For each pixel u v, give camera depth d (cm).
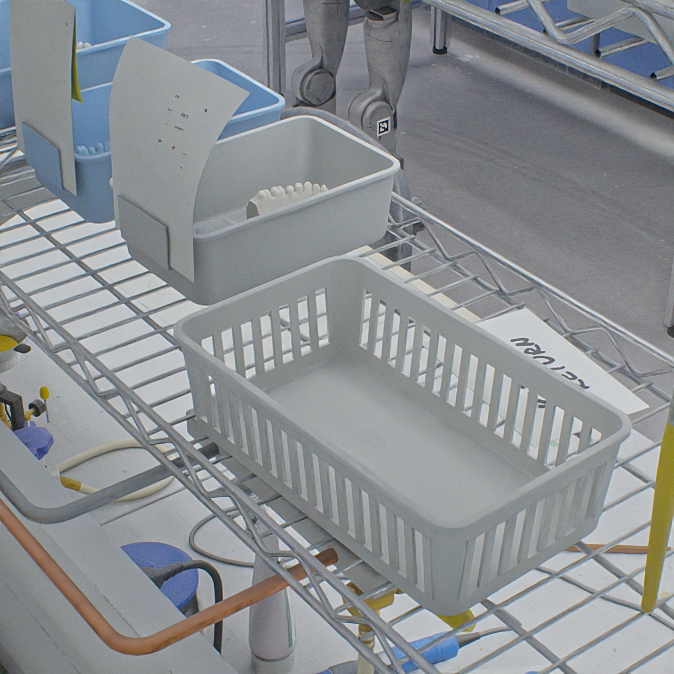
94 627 75.3
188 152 92.6
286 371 90.6
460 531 68.8
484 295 100.1
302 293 89.2
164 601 98.2
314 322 90.7
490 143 409.7
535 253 356.9
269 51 425.6
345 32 351.4
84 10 134.2
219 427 86.6
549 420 80.4
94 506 83.8
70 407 157.6
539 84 445.2
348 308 91.5
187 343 82.0
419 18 492.6
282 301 88.3
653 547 71.2
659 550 71.2
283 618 120.1
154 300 175.1
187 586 116.9
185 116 93.1
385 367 90.6
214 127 92.1
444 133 415.3
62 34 100.9
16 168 119.5
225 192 108.3
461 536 69.6
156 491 145.0
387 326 89.3
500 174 393.3
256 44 472.5
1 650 129.4
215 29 483.7
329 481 76.4
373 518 73.8
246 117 110.6
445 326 85.1
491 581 73.7
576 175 392.9
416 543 77.8
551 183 388.8
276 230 98.6
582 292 341.3
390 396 89.3
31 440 137.2
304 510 79.8
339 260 90.1
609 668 125.2
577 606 74.2
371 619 70.2
